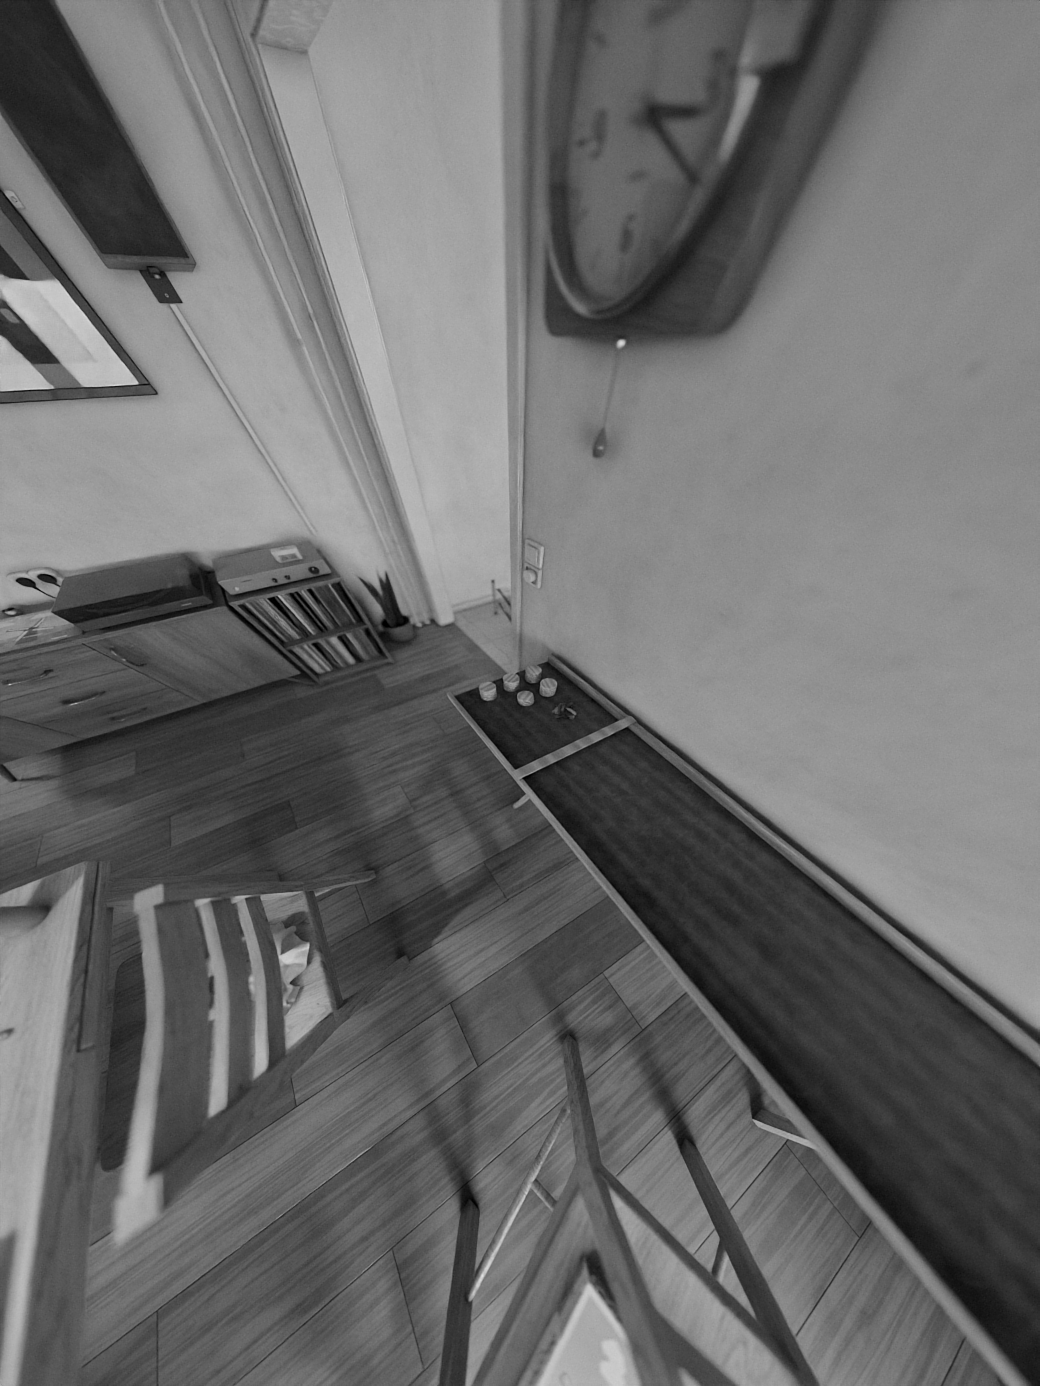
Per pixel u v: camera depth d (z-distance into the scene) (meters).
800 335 0.321
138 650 1.306
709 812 0.775
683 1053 0.959
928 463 0.302
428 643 2.244
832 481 0.359
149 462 1.164
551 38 0.344
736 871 0.690
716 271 0.311
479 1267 0.646
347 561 1.791
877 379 0.299
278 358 1.108
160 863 1.319
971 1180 0.438
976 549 0.307
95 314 0.889
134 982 0.767
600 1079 0.927
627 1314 0.397
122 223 0.731
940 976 0.558
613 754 0.884
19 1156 0.447
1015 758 0.365
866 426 0.319
